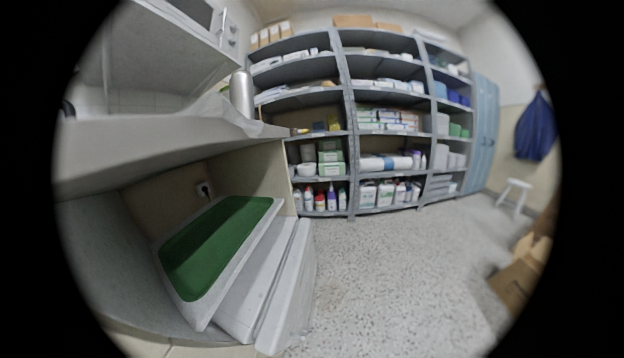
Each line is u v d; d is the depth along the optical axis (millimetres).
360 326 190
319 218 1166
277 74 804
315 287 468
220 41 153
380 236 747
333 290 430
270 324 92
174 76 143
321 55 561
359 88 622
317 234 943
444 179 676
